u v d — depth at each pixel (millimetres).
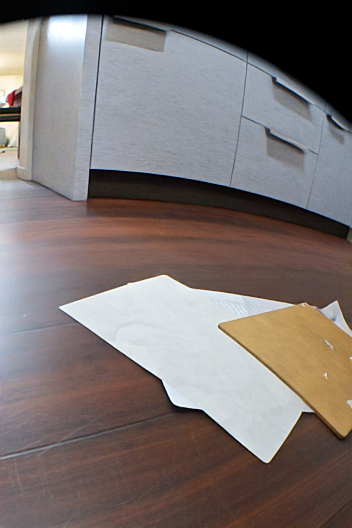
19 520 210
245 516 218
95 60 602
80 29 529
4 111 1527
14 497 222
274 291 537
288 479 242
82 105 711
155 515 219
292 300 521
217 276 546
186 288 484
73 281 472
